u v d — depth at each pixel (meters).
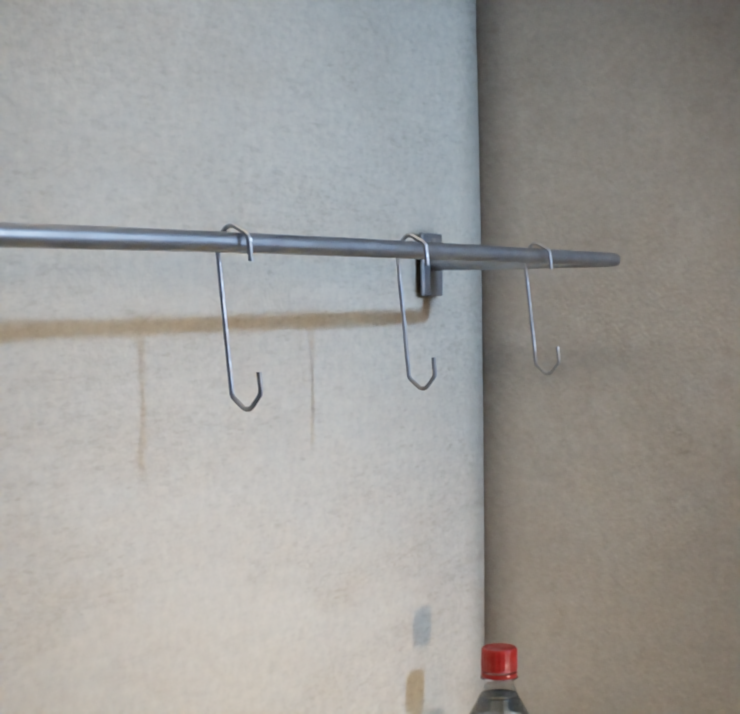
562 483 1.489
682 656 1.427
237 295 1.166
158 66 1.077
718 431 1.400
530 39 1.484
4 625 0.947
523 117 1.492
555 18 1.468
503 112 1.504
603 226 1.453
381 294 1.353
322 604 1.274
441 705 1.461
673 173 1.411
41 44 0.970
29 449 0.968
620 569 1.459
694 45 1.392
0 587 0.944
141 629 1.067
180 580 1.106
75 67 1.000
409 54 1.393
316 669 1.266
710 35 1.383
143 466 1.069
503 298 1.514
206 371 1.133
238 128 1.163
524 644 1.518
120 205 1.044
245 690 1.177
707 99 1.389
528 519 1.510
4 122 0.943
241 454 1.172
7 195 0.947
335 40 1.282
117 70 1.038
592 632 1.477
